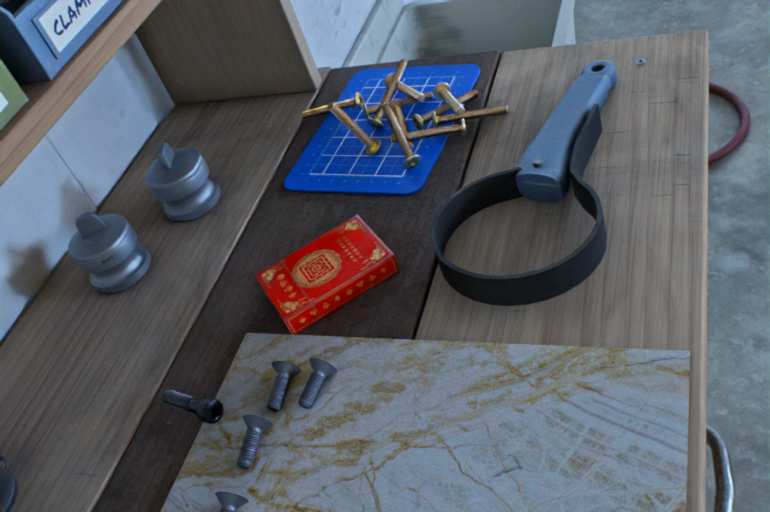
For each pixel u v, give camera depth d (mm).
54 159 717
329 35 1226
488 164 633
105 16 530
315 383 505
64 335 638
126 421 551
